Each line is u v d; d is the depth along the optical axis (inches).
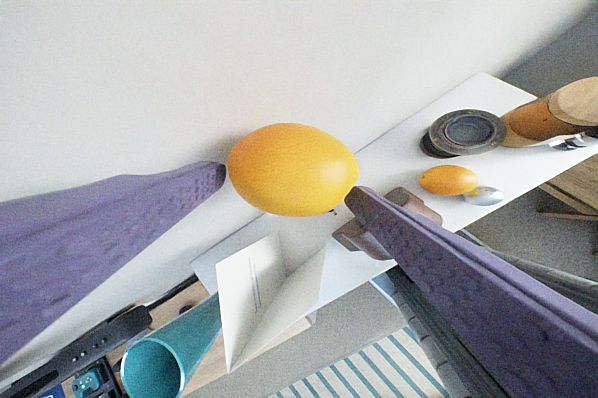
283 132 2.31
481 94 11.17
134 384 6.62
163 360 7.57
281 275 11.54
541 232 31.90
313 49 2.60
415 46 4.19
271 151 2.15
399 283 24.43
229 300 6.40
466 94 11.37
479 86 11.27
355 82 4.10
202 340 7.28
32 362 14.70
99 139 2.03
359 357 35.37
